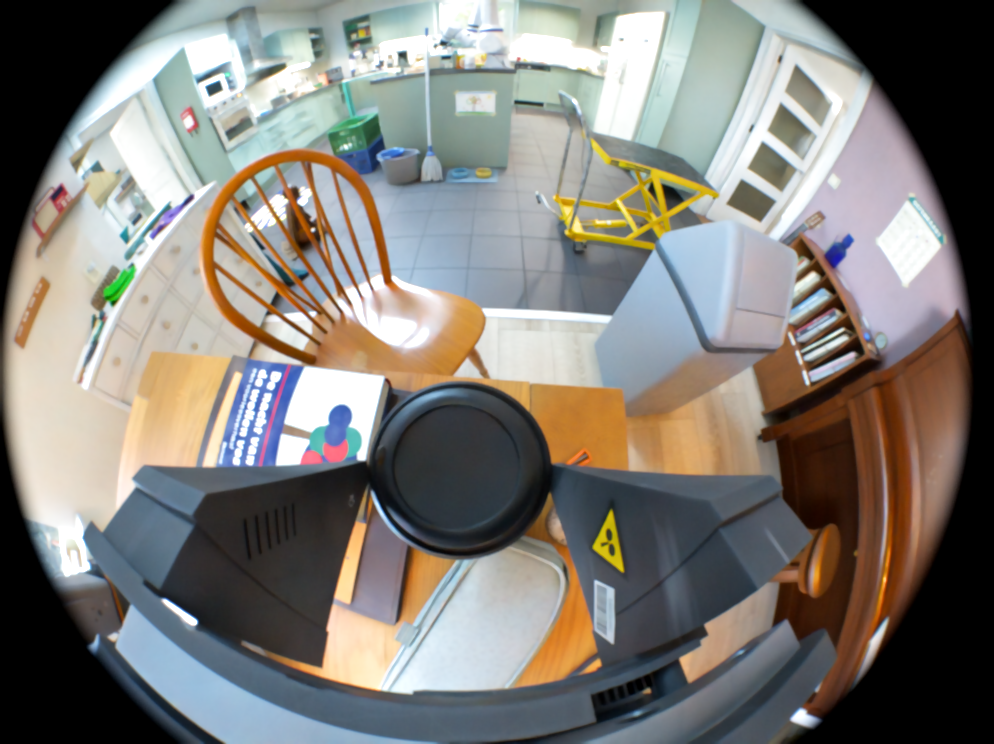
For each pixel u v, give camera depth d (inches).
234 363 11.50
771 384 38.77
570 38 78.92
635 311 32.18
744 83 24.03
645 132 62.50
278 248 60.86
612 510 2.51
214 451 9.22
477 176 72.87
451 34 34.16
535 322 49.20
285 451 8.64
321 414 9.35
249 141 56.22
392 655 6.59
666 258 24.00
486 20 29.27
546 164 80.35
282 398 9.56
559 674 6.25
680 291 22.48
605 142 39.25
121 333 13.70
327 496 2.79
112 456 16.56
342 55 86.33
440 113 58.71
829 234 22.90
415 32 76.93
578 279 54.35
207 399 10.96
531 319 49.50
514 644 5.17
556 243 59.21
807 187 24.35
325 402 9.56
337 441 8.95
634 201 72.18
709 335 19.28
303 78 77.17
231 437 8.65
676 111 44.90
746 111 31.19
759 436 38.12
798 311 31.05
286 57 47.30
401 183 72.42
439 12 67.74
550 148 89.09
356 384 9.92
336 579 2.56
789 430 29.66
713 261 17.44
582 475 3.37
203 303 30.49
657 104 49.95
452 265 55.22
